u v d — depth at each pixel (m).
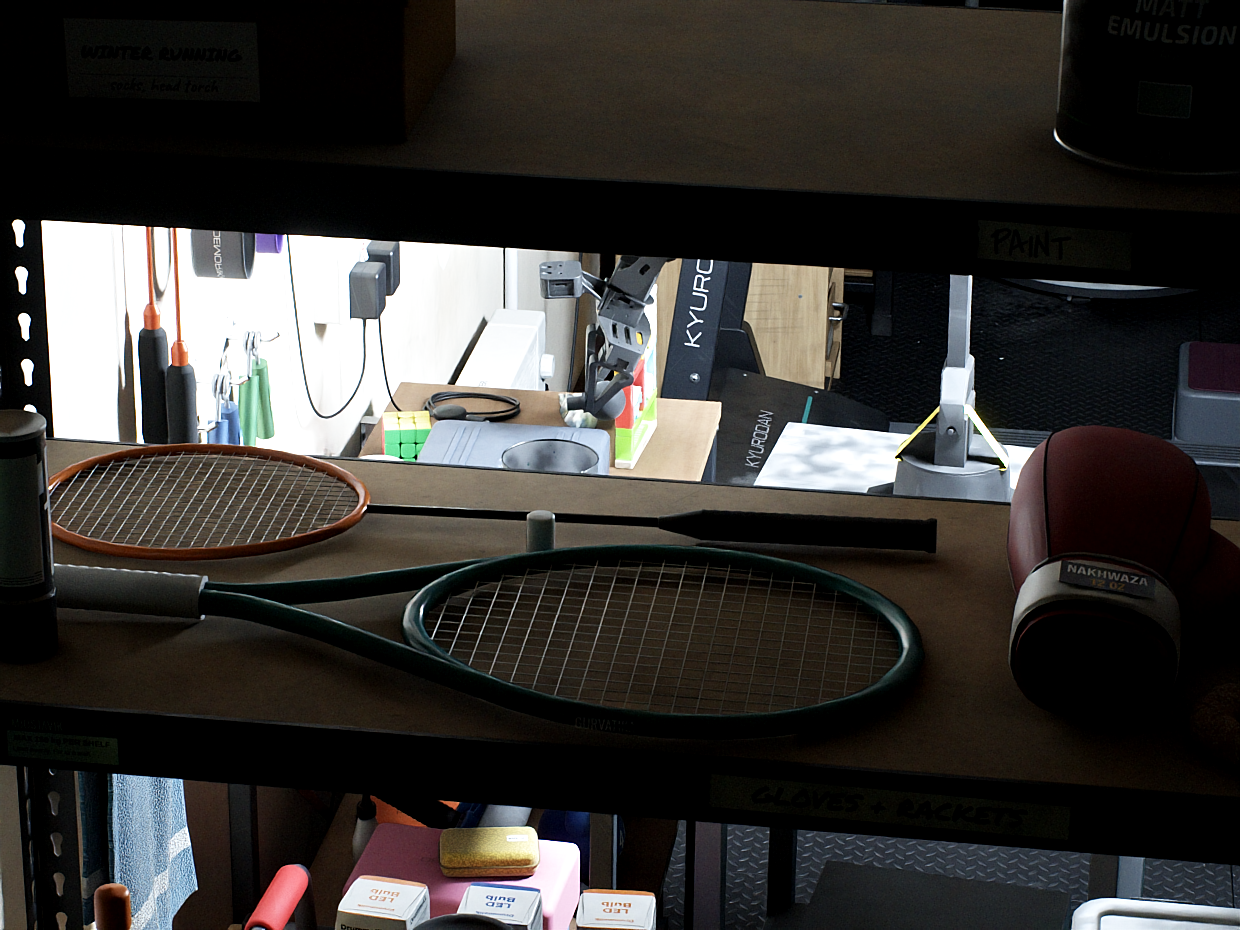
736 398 5.743
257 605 2.205
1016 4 9.185
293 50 1.969
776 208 1.911
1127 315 6.838
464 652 2.194
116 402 2.989
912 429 5.850
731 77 2.126
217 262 3.097
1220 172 1.933
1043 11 2.290
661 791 2.071
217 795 3.466
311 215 1.955
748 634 2.225
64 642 2.200
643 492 2.449
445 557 2.336
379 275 3.751
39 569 2.149
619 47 2.190
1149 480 2.209
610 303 3.636
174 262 2.970
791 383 5.857
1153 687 2.111
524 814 3.565
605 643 2.181
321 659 2.181
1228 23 1.898
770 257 1.923
